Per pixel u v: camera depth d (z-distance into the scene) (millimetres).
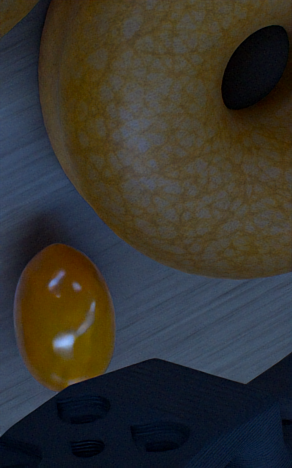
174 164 236
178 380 127
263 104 267
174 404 120
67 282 264
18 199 273
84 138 235
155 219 242
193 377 128
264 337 316
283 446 126
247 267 256
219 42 231
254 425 119
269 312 313
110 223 248
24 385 294
